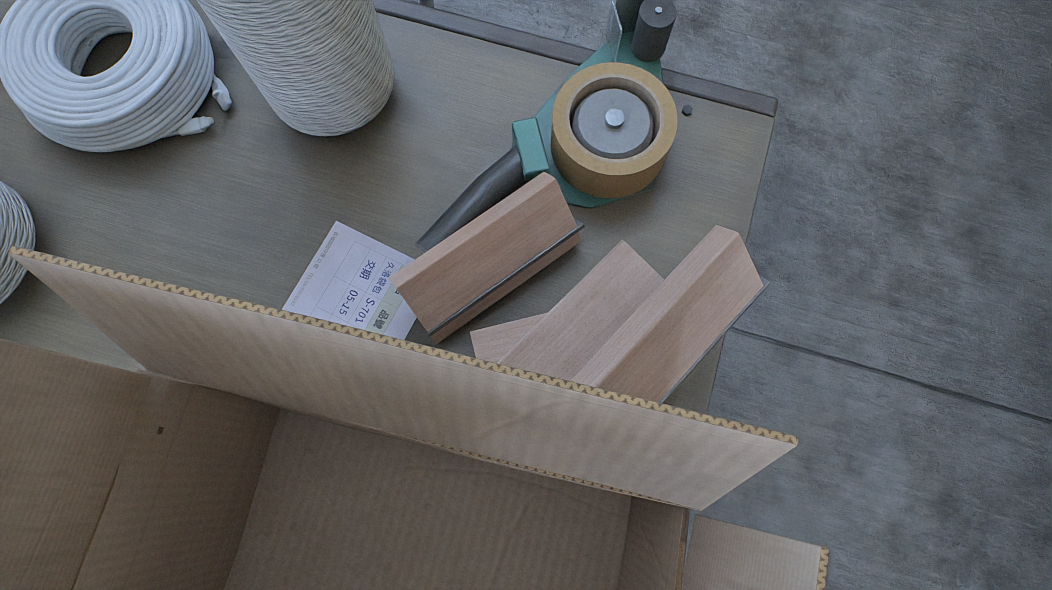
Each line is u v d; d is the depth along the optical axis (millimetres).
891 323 1391
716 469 279
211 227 592
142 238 589
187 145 612
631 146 562
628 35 638
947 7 1582
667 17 583
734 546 292
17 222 550
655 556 413
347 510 528
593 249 587
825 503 1301
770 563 259
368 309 573
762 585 261
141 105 560
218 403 442
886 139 1496
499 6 1580
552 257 565
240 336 275
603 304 487
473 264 530
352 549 521
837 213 1451
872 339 1382
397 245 588
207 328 275
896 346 1378
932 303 1401
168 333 293
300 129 585
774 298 1403
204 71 600
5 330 568
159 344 311
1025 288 1410
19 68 568
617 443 280
